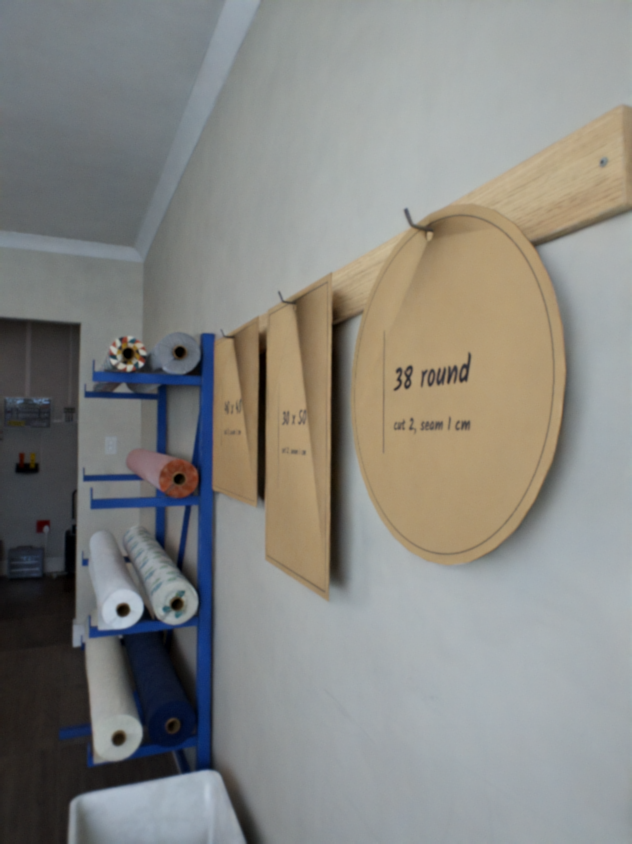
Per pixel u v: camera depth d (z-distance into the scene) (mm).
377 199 928
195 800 1573
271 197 1425
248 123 1626
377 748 898
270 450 1182
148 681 1963
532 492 514
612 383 520
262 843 1408
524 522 618
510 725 630
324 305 943
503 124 657
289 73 1321
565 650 563
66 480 5763
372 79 950
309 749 1147
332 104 1096
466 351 603
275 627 1344
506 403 547
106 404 3844
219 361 1597
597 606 530
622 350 511
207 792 1583
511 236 544
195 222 2302
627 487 504
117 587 1769
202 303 2149
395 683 853
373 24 949
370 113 955
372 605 921
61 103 2148
